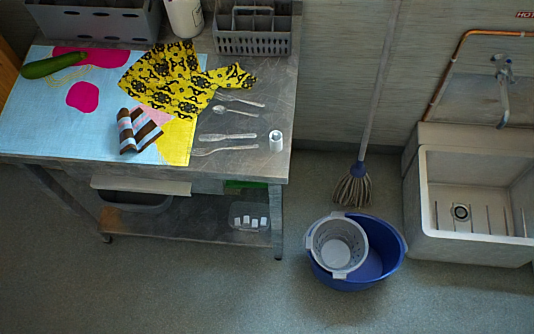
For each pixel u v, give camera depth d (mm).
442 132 1923
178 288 2016
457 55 1558
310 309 1946
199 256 2074
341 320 1920
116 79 1406
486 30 1455
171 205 1974
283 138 1285
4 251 2135
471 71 1649
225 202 1967
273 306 1960
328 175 2215
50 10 1373
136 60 1435
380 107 1904
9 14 1654
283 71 1387
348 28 1530
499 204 2074
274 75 1382
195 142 1295
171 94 1366
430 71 1673
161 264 2067
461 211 2066
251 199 1966
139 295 2011
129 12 1343
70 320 1980
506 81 1671
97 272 2067
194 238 1904
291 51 1419
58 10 1369
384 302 1943
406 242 1994
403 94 1810
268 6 1327
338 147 2233
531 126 1899
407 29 1504
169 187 1343
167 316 1966
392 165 2220
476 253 1848
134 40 1451
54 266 2090
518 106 1792
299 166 2244
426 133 1925
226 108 1327
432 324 1894
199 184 1353
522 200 1963
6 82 1640
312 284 1992
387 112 1930
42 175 1507
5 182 2294
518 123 1890
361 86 1795
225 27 1409
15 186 2281
